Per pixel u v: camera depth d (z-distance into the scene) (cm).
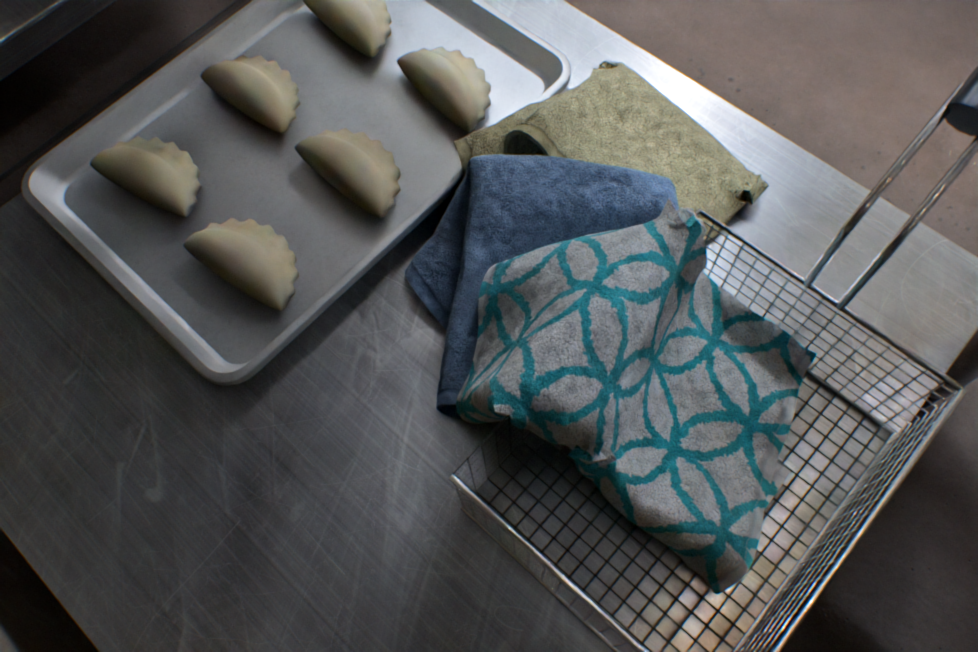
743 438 53.4
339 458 55.7
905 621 68.1
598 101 62.8
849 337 58.0
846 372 56.9
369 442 56.1
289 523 53.9
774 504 52.9
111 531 54.2
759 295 54.1
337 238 63.1
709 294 56.2
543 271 52.7
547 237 57.2
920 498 72.4
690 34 96.9
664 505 49.5
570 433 47.1
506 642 50.2
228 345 59.5
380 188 62.0
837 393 55.8
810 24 96.8
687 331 55.2
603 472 49.3
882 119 90.4
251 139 67.6
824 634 67.9
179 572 52.8
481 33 71.4
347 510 54.1
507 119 63.0
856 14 97.1
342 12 69.5
